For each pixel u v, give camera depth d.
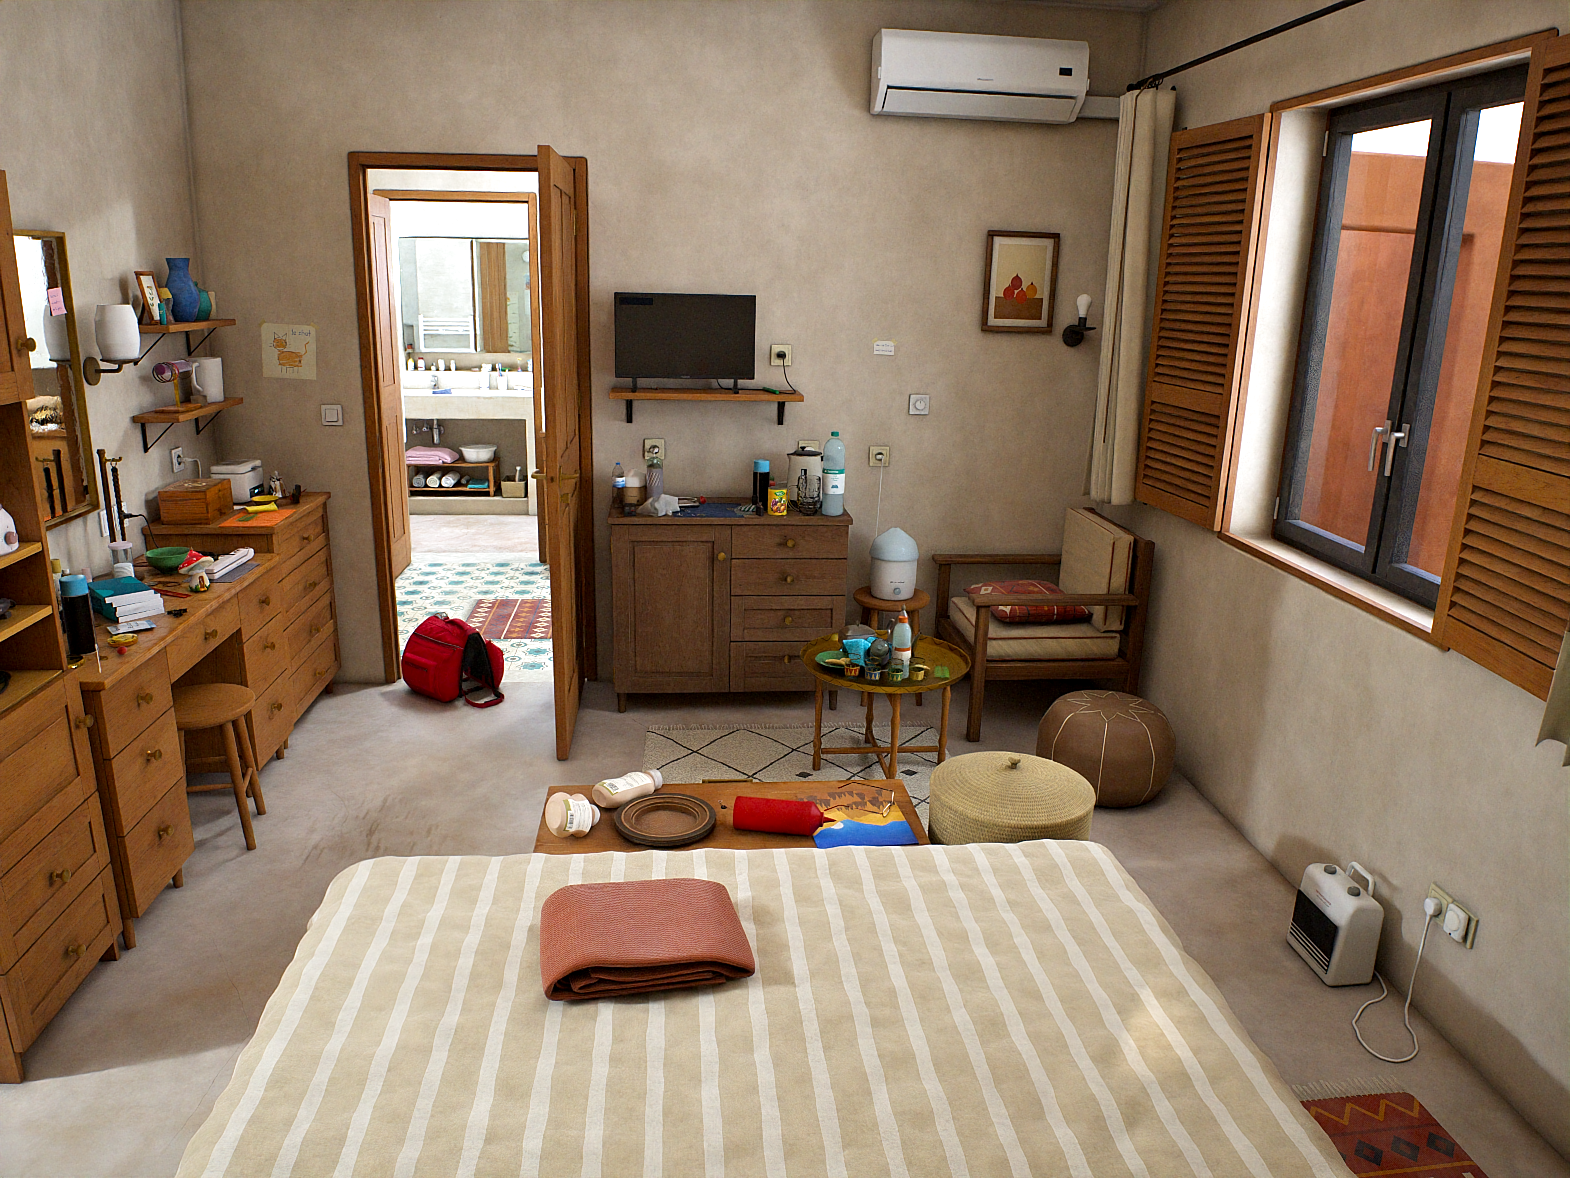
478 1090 1.618
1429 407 2.974
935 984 1.897
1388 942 2.791
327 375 4.284
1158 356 4.030
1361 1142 2.232
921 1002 1.856
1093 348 4.564
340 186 4.095
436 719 4.299
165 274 3.842
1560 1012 2.210
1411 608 2.943
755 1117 1.575
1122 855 3.407
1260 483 3.690
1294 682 3.249
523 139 4.117
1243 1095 1.636
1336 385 5.639
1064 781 2.621
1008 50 4.007
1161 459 4.012
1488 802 2.438
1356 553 3.247
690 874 2.225
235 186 4.055
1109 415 4.193
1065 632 4.237
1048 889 2.216
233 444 4.320
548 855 2.293
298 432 4.333
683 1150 1.515
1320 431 5.790
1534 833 2.297
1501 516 2.355
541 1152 1.499
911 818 2.666
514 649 5.124
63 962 2.441
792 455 4.371
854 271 4.379
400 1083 1.619
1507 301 2.331
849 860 2.295
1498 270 2.354
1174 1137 1.552
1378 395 5.290
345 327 4.241
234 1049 2.427
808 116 4.197
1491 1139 2.241
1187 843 3.488
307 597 4.110
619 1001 1.837
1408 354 3.000
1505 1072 2.362
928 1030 1.780
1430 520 4.727
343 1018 1.757
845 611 4.779
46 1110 2.209
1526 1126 2.276
